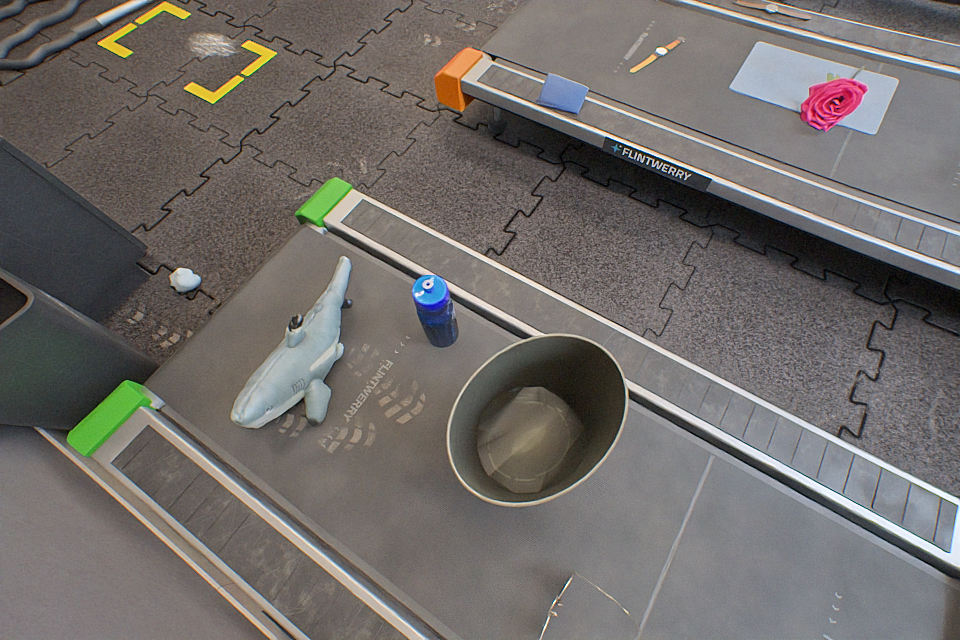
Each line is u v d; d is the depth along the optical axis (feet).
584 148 4.806
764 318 3.865
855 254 4.116
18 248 3.267
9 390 2.712
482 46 4.584
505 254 4.240
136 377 3.452
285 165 4.844
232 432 2.902
